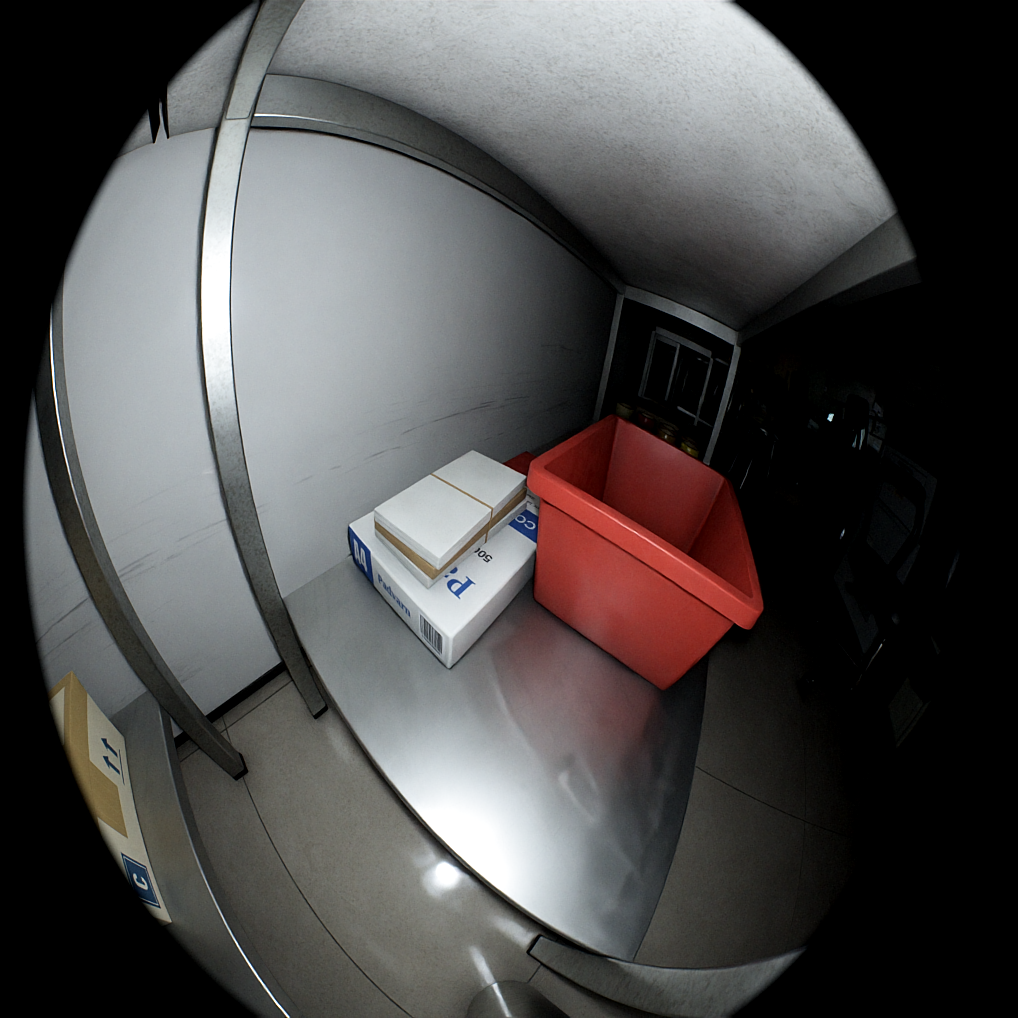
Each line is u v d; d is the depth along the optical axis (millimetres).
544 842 188
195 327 181
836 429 1694
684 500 534
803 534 1482
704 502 507
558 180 334
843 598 735
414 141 210
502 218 507
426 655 324
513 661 338
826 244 96
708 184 176
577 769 245
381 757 226
